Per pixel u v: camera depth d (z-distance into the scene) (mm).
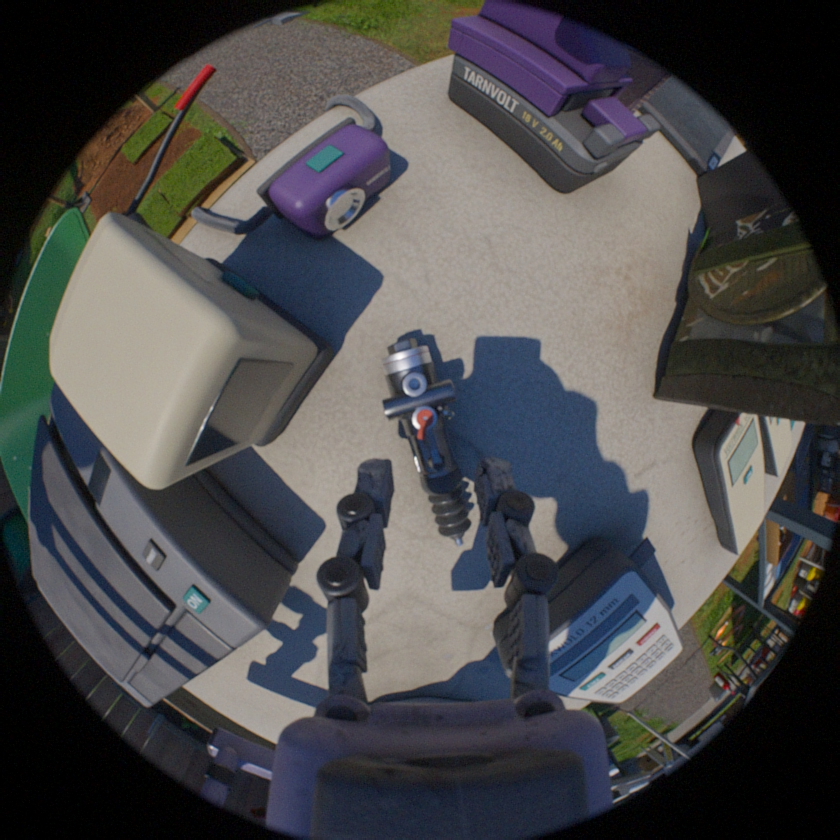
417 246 149
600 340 160
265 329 80
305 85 685
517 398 163
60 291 353
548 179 136
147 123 587
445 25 602
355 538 86
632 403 166
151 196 684
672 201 144
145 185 375
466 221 147
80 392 54
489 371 160
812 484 451
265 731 214
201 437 76
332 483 167
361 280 151
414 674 194
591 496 174
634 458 172
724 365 102
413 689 197
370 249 148
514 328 157
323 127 132
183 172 655
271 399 115
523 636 59
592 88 72
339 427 162
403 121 133
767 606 517
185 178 667
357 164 106
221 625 108
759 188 72
